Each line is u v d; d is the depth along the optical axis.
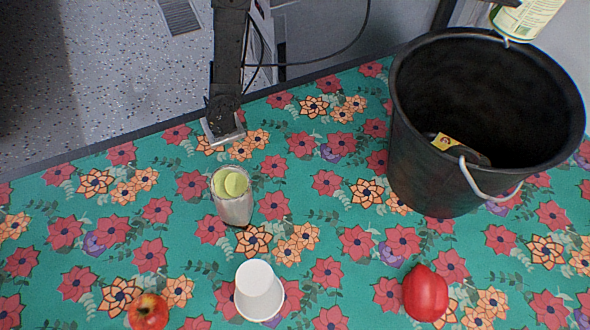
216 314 0.704
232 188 0.680
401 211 0.819
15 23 2.248
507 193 0.846
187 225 0.793
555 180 0.866
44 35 2.201
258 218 0.804
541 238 0.793
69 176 0.846
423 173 0.674
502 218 0.815
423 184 0.703
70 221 0.792
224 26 0.647
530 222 0.811
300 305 0.715
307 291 0.729
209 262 0.754
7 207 0.805
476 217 0.815
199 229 0.789
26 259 0.750
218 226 0.793
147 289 0.725
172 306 0.710
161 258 0.756
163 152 0.883
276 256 0.763
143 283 0.730
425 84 0.798
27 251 0.758
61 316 0.697
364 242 0.781
